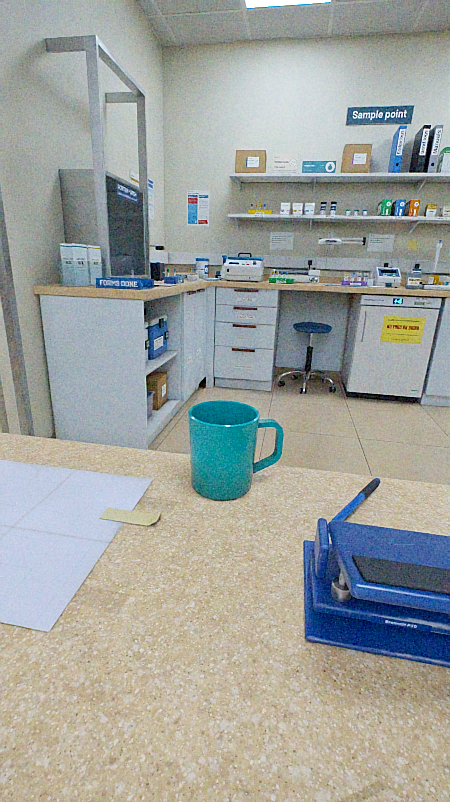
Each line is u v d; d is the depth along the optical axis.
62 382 2.046
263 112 3.206
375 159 3.168
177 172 3.468
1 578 0.316
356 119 3.101
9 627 0.276
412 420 2.845
